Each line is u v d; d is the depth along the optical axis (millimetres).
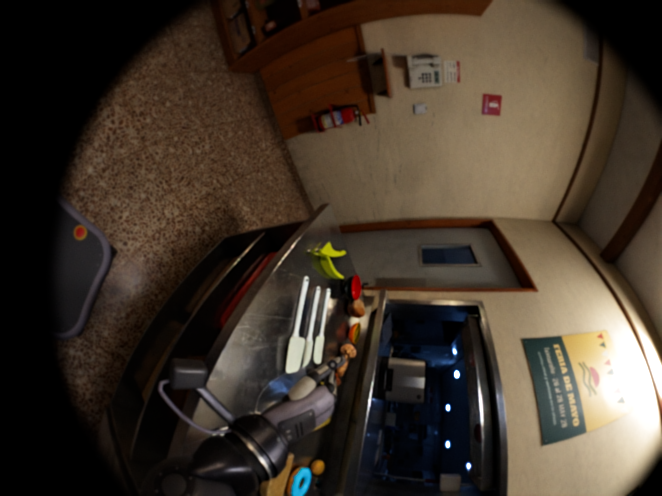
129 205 279
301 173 1358
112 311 234
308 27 376
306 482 283
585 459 214
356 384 654
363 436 425
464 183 1239
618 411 249
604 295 642
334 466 435
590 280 746
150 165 323
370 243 1542
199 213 642
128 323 301
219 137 635
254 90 725
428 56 569
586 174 801
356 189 1442
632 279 569
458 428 4537
